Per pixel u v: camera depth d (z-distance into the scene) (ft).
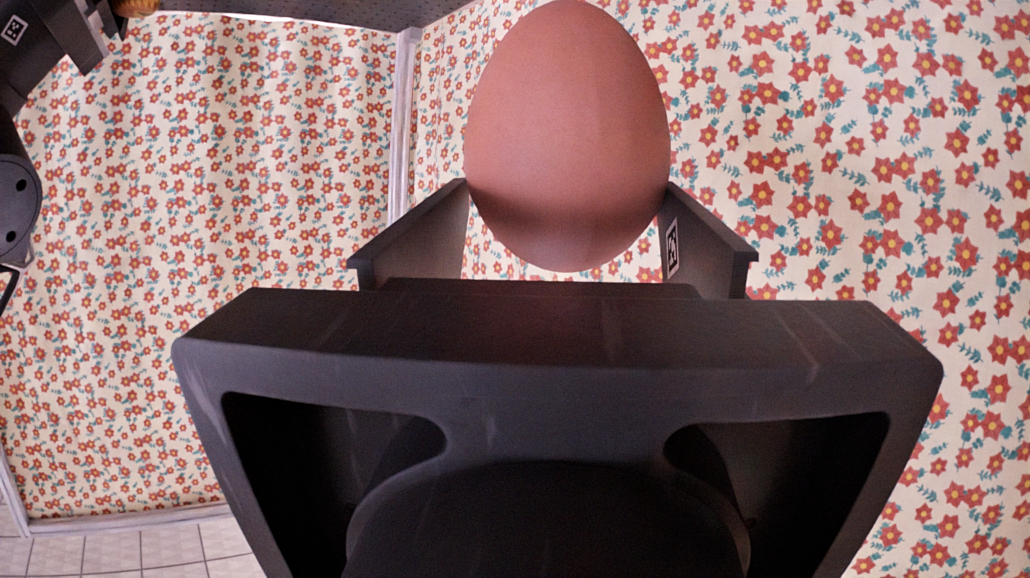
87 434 2.167
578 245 0.405
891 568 0.937
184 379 0.182
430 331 0.181
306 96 2.775
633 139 0.363
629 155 0.364
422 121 3.015
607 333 0.175
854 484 0.166
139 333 2.378
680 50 1.536
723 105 1.423
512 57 0.368
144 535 10.237
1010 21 0.595
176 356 0.179
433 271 0.365
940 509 0.843
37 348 1.925
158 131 2.280
